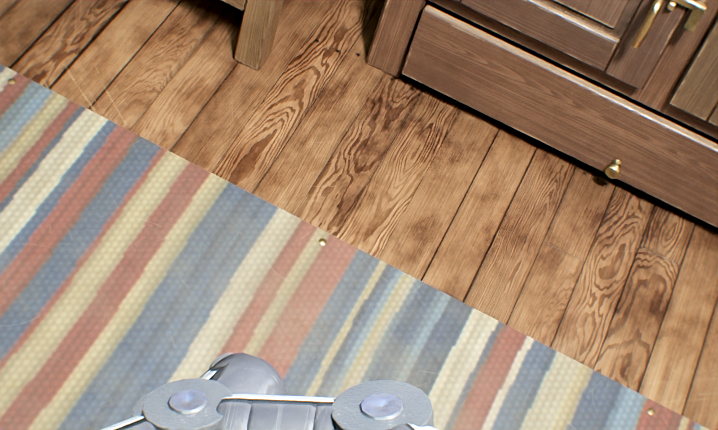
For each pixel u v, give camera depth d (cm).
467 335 181.1
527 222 197.1
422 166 199.3
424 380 175.0
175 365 167.7
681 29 182.1
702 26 180.5
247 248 181.7
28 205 177.8
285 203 188.8
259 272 179.7
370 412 22.4
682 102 187.6
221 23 208.4
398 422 22.2
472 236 193.0
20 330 165.7
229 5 211.3
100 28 201.7
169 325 171.2
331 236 186.4
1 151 182.4
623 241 199.2
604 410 178.6
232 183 188.8
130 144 188.4
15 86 190.1
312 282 180.7
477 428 172.2
